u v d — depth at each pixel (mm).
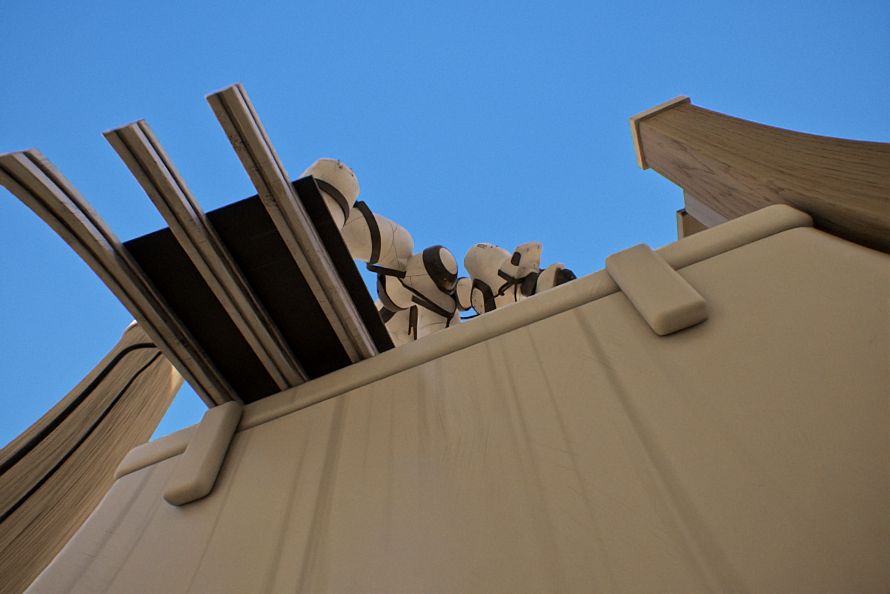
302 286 583
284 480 479
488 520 355
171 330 573
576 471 358
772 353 372
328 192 803
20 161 466
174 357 592
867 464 299
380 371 565
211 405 637
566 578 302
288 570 391
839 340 363
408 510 391
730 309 423
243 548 430
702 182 694
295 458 499
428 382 510
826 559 272
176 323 588
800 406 333
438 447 432
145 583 450
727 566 278
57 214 496
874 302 381
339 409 536
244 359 637
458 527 360
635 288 460
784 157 573
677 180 775
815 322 381
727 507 299
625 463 347
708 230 527
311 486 457
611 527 315
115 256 523
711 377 376
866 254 422
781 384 349
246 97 461
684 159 722
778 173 552
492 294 1051
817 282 412
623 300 490
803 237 461
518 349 494
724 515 296
